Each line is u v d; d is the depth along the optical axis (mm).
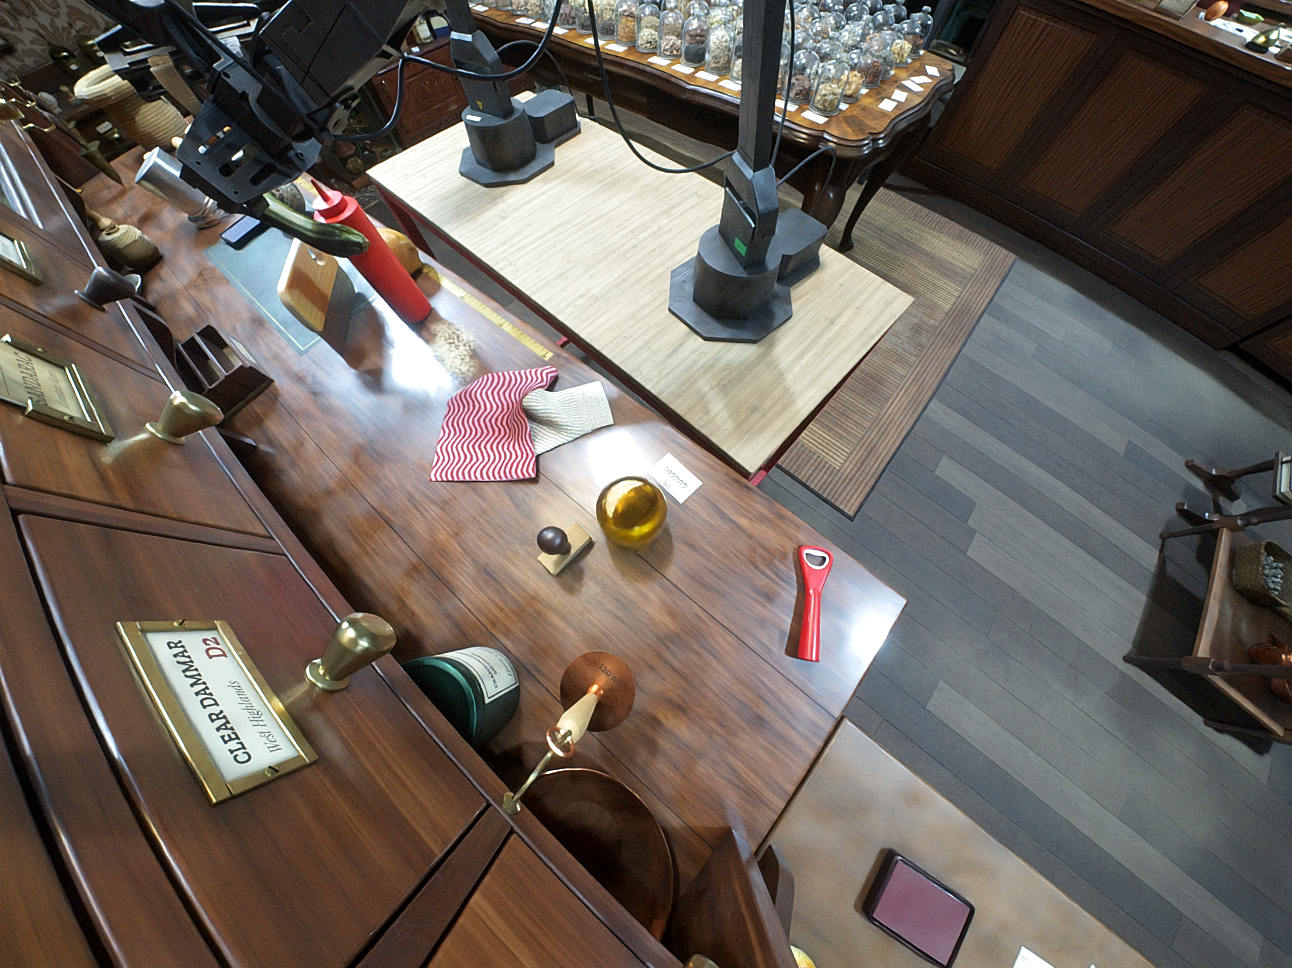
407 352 495
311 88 203
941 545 1306
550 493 424
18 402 113
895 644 1194
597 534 408
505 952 99
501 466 427
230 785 83
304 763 102
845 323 526
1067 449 1441
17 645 69
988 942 309
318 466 437
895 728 1110
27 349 133
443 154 683
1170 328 1692
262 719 104
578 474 432
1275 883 912
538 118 635
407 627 374
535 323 1658
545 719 346
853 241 1771
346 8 178
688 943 248
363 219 384
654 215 608
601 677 257
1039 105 1493
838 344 513
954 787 1051
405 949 82
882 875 325
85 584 92
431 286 538
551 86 2445
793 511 1352
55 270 207
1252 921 882
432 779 136
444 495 424
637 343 513
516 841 139
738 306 493
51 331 160
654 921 264
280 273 557
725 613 379
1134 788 1029
